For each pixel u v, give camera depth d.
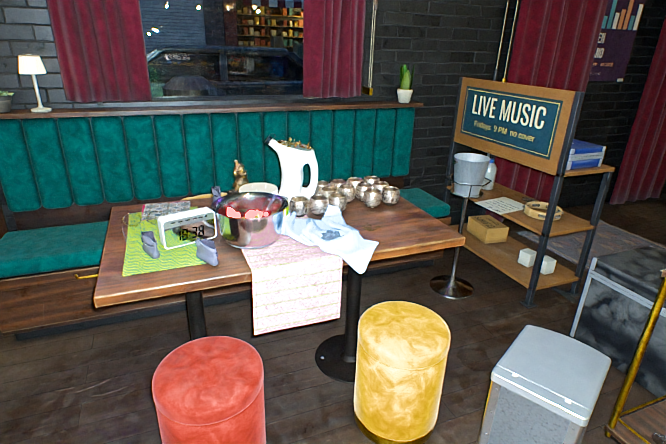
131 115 2.295
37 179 2.234
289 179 1.719
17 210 2.252
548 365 1.358
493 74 3.039
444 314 2.371
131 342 2.081
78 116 2.148
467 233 3.113
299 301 1.355
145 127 2.327
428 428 1.571
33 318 2.004
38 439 1.569
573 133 2.091
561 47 3.117
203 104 2.484
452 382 1.894
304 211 1.621
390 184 3.155
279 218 1.371
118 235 1.463
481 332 2.231
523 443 1.320
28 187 2.226
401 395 1.462
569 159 2.206
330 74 2.601
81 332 2.140
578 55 3.185
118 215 1.627
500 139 2.517
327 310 1.411
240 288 2.358
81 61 2.114
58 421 1.645
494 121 2.545
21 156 2.165
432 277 2.746
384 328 1.512
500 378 1.306
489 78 3.168
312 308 1.384
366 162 2.921
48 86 2.186
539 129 2.250
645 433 1.442
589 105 3.649
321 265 1.336
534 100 2.258
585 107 3.640
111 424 1.639
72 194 2.348
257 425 1.332
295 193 1.734
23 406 1.706
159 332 2.158
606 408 1.781
